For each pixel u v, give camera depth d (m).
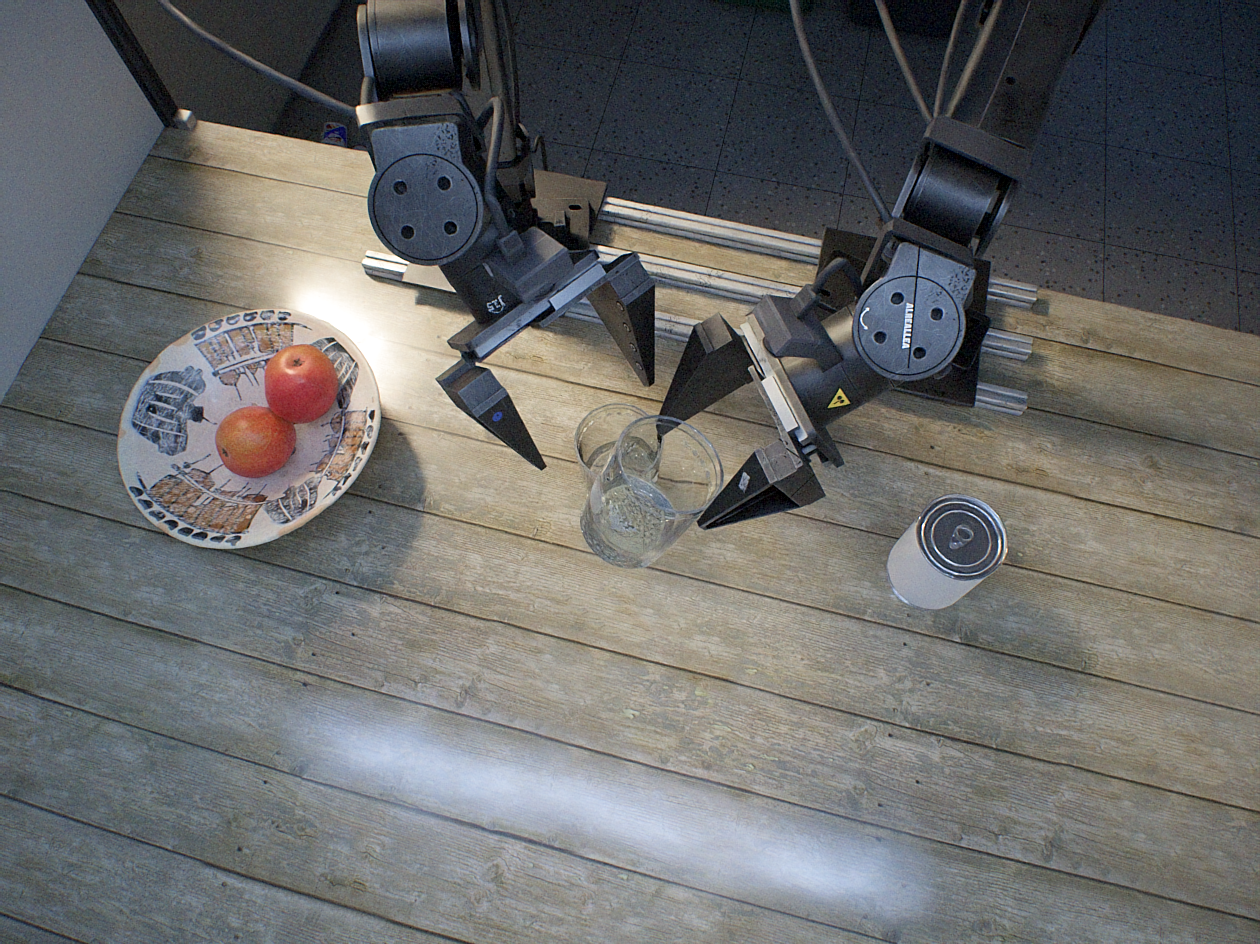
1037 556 0.900
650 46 2.271
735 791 0.815
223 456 0.878
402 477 0.940
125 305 1.028
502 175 0.884
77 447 0.958
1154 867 0.785
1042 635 0.868
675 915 0.776
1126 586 0.887
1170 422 0.957
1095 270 1.992
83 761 0.829
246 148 1.119
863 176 0.509
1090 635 0.868
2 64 0.879
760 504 0.629
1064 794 0.811
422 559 0.905
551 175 1.062
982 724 0.836
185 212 1.080
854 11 2.264
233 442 0.858
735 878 0.787
